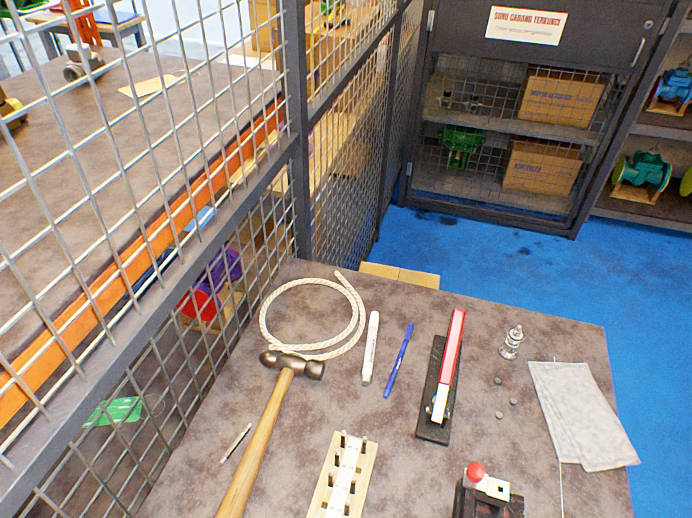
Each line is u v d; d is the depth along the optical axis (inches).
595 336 31.22
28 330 18.07
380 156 82.80
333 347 29.97
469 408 26.95
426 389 27.37
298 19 31.36
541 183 100.04
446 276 89.35
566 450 25.01
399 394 27.52
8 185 25.49
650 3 68.70
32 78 36.76
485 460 24.68
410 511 22.68
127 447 23.72
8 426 37.31
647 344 78.19
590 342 30.82
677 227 98.07
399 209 105.48
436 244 96.49
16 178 26.03
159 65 19.73
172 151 28.74
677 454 63.93
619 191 103.98
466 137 100.10
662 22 69.73
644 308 84.40
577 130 88.68
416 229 100.11
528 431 25.97
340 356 29.45
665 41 71.15
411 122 91.75
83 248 21.75
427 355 29.69
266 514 22.41
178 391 40.08
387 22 60.80
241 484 22.57
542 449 25.21
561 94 80.78
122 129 30.73
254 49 83.57
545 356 29.87
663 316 83.05
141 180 26.21
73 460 35.42
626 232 101.26
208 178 25.76
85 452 35.90
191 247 26.19
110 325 20.53
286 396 27.22
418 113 90.12
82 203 17.41
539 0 72.43
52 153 28.18
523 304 84.35
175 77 37.60
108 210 24.02
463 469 24.29
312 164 54.64
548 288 87.62
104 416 38.10
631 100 78.16
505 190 102.49
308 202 42.71
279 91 36.14
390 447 25.07
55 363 19.53
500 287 87.48
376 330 30.51
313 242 57.73
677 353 76.94
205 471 23.86
